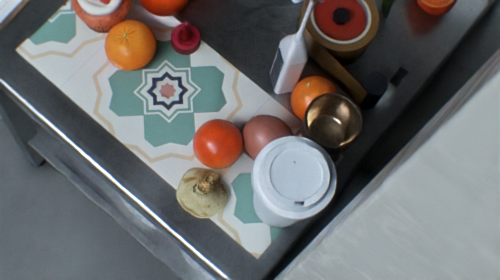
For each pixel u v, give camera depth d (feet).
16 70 3.189
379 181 1.010
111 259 5.755
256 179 2.725
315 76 3.155
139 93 3.206
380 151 5.740
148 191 3.079
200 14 3.359
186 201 3.044
